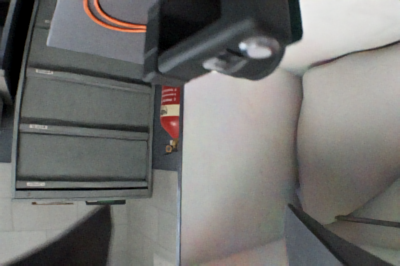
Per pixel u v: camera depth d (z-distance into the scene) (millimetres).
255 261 478
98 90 1398
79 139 1325
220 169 510
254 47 118
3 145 1402
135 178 1513
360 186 498
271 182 607
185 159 462
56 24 431
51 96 1239
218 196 504
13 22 992
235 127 541
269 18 107
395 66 389
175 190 1337
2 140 1399
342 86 496
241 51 124
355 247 60
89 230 74
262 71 184
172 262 1319
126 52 586
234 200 530
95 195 1336
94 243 77
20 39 1468
